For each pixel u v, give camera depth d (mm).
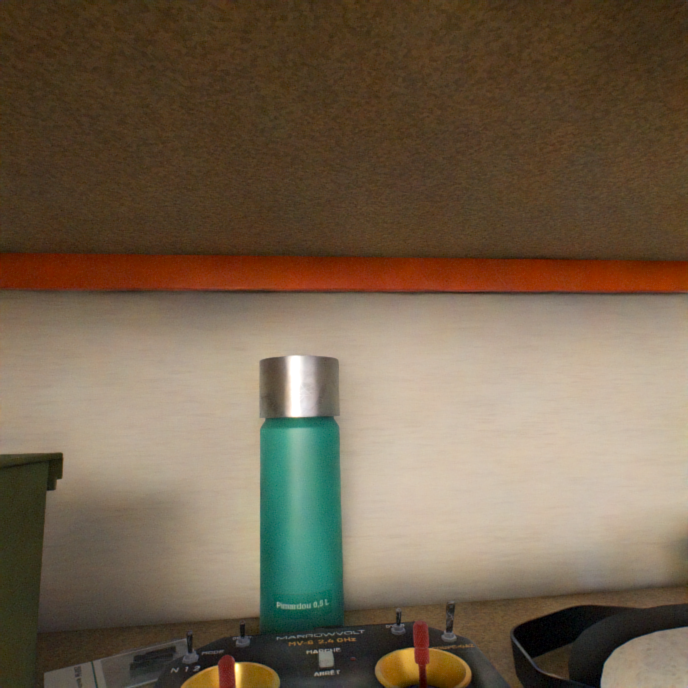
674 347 587
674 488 558
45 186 359
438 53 238
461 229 463
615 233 484
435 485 528
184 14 212
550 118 293
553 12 216
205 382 518
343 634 320
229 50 233
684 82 264
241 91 262
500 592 518
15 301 509
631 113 290
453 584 513
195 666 283
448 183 371
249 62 241
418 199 397
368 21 218
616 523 544
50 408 496
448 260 545
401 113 284
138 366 513
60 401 499
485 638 411
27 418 493
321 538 402
